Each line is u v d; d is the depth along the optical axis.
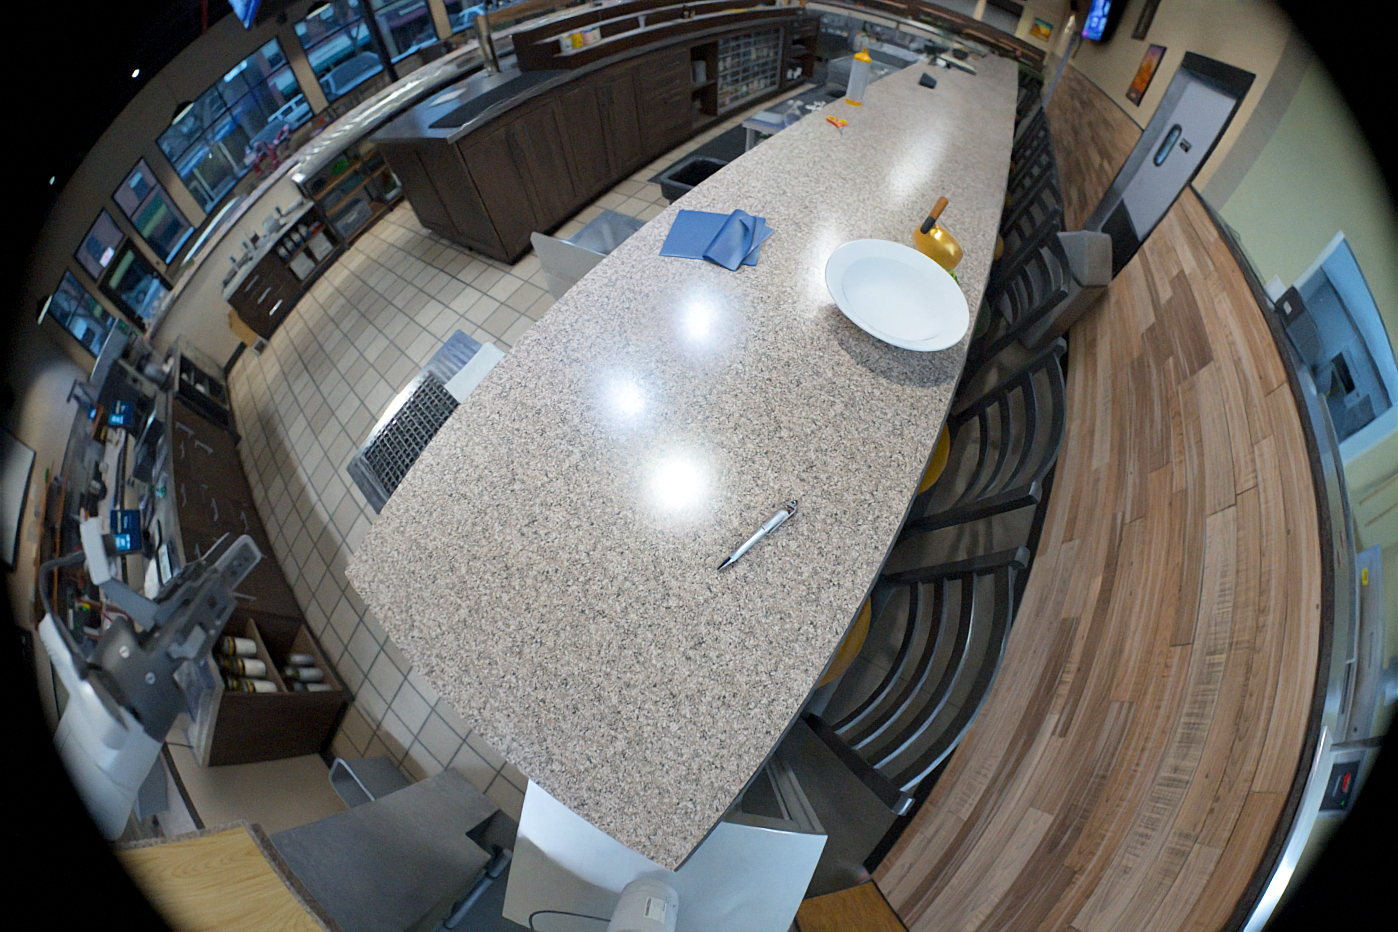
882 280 0.730
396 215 2.708
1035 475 0.664
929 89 1.435
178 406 1.105
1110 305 1.546
